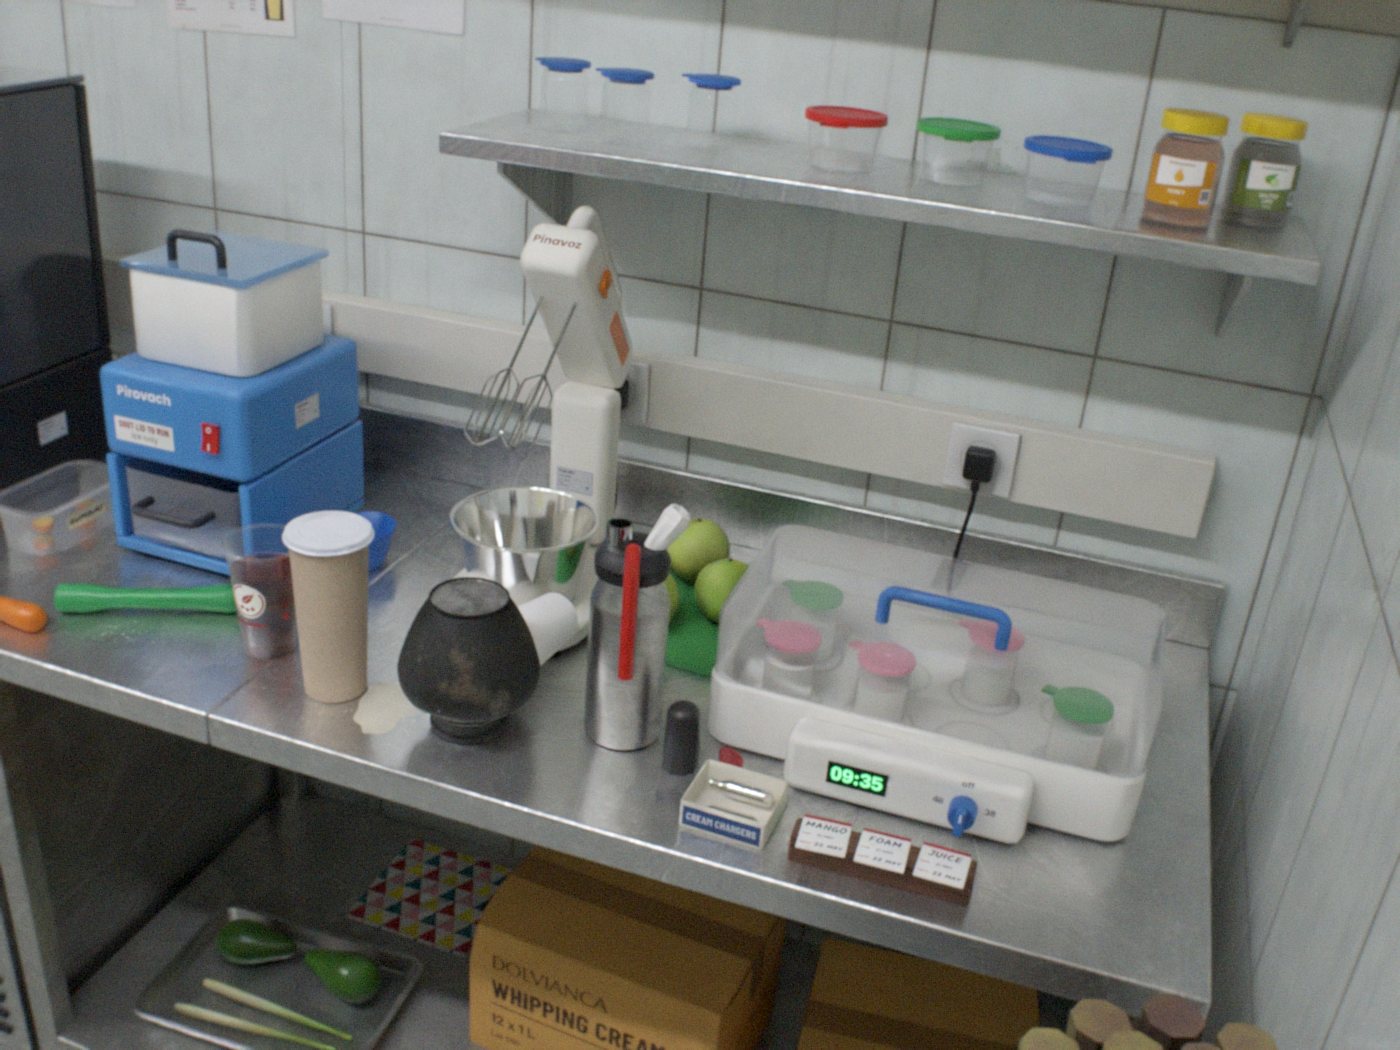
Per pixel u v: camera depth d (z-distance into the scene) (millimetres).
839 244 1631
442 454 1915
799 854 1217
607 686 1327
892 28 1513
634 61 1626
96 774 1791
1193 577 1628
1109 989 1125
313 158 1824
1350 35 1363
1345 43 1367
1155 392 1573
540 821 1263
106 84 1889
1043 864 1248
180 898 1997
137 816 1896
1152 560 1653
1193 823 1322
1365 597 1094
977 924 1166
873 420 1661
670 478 1808
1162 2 1417
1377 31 1359
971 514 1709
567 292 1489
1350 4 1358
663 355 1739
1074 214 1340
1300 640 1336
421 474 1942
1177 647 1649
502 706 1309
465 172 1757
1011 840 1255
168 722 1383
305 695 1406
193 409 1527
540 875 1791
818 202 1375
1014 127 1511
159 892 1984
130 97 1884
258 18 1768
